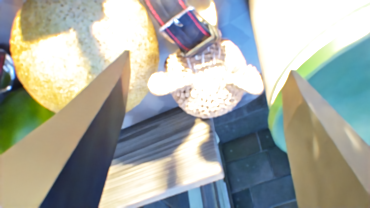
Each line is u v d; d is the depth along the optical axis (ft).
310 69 0.643
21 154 0.234
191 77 0.795
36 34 0.776
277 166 7.271
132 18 0.831
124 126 1.430
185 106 0.838
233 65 0.804
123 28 0.808
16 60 0.840
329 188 0.289
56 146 0.243
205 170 1.229
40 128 0.257
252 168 7.462
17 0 0.884
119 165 1.380
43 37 0.773
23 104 1.037
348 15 0.625
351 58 0.635
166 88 0.766
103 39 0.787
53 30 0.766
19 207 0.200
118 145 1.423
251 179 7.370
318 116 0.308
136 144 1.391
